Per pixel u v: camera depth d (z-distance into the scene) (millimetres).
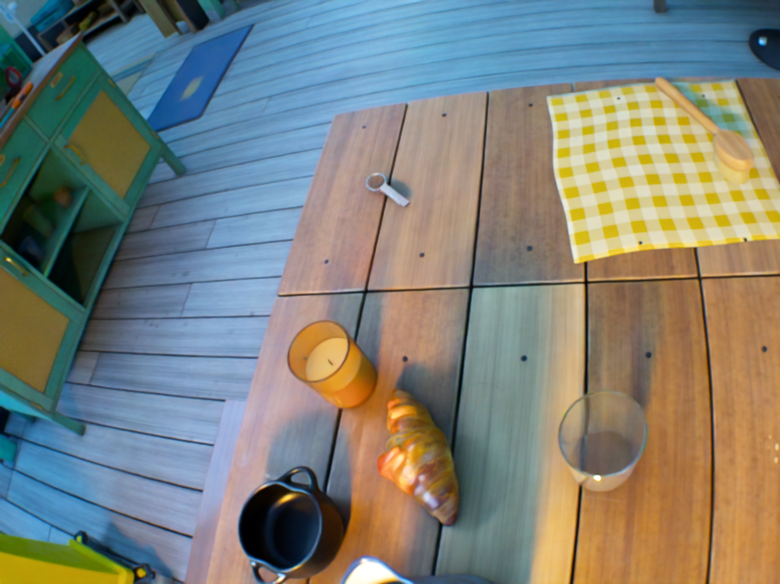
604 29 1942
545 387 552
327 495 545
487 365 587
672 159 638
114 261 2229
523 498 500
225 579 549
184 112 2680
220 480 954
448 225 703
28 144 1539
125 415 1731
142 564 1302
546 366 563
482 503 511
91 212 1985
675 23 1842
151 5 3115
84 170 1804
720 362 494
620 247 602
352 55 2390
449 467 510
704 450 457
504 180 711
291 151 2140
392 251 711
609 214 629
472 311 627
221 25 3229
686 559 411
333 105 2214
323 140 2105
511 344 590
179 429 1621
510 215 678
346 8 2702
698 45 1738
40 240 1775
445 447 514
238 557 560
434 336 627
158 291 1992
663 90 684
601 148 685
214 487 950
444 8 2376
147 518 1487
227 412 1028
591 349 555
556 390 546
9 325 1487
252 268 1867
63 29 4977
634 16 1935
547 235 645
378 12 2555
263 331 1706
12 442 1838
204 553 883
